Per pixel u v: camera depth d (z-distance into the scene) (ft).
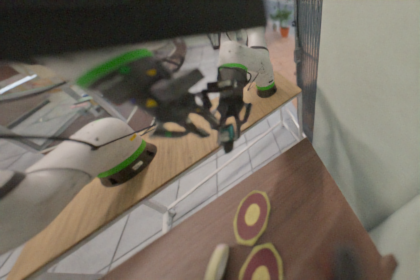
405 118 1.372
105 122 1.531
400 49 1.241
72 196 1.179
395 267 0.868
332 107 2.524
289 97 2.930
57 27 0.289
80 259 2.694
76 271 2.579
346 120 2.252
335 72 2.166
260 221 1.165
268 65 1.965
